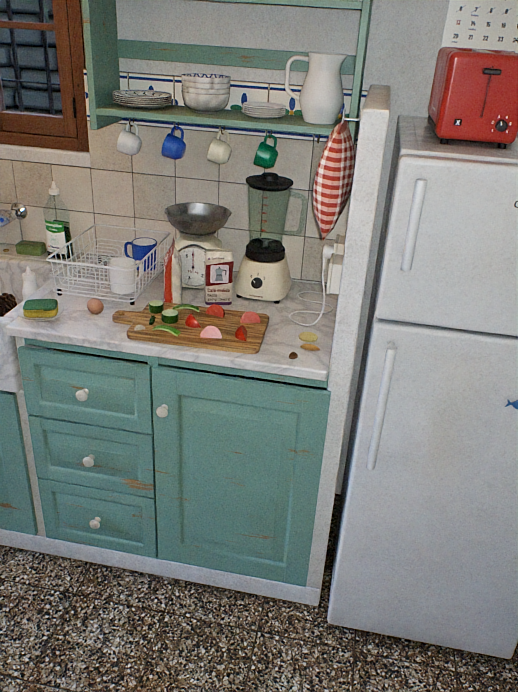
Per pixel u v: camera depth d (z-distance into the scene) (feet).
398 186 4.227
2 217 6.870
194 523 6.390
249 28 5.906
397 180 4.221
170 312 5.722
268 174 5.984
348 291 4.962
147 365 5.626
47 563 7.044
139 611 6.553
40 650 6.101
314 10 5.735
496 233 4.244
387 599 6.048
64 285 6.479
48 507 6.683
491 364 4.699
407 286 4.538
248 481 5.993
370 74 5.898
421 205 4.062
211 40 6.018
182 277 6.497
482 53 4.247
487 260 4.341
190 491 6.204
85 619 6.434
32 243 7.187
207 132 6.399
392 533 5.650
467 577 5.726
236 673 6.000
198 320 5.790
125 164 6.720
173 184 6.724
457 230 4.284
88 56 5.646
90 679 5.868
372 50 5.801
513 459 5.049
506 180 4.075
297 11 5.764
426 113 5.965
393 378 4.911
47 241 7.061
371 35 5.745
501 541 5.459
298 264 6.881
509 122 4.390
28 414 6.208
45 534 6.995
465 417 4.952
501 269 4.352
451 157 4.275
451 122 4.447
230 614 6.580
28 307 5.714
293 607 6.701
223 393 5.566
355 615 6.235
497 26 5.508
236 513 6.216
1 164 6.991
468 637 6.081
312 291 6.644
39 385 5.952
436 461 5.198
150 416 5.843
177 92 6.268
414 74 5.828
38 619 6.404
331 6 5.101
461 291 4.479
